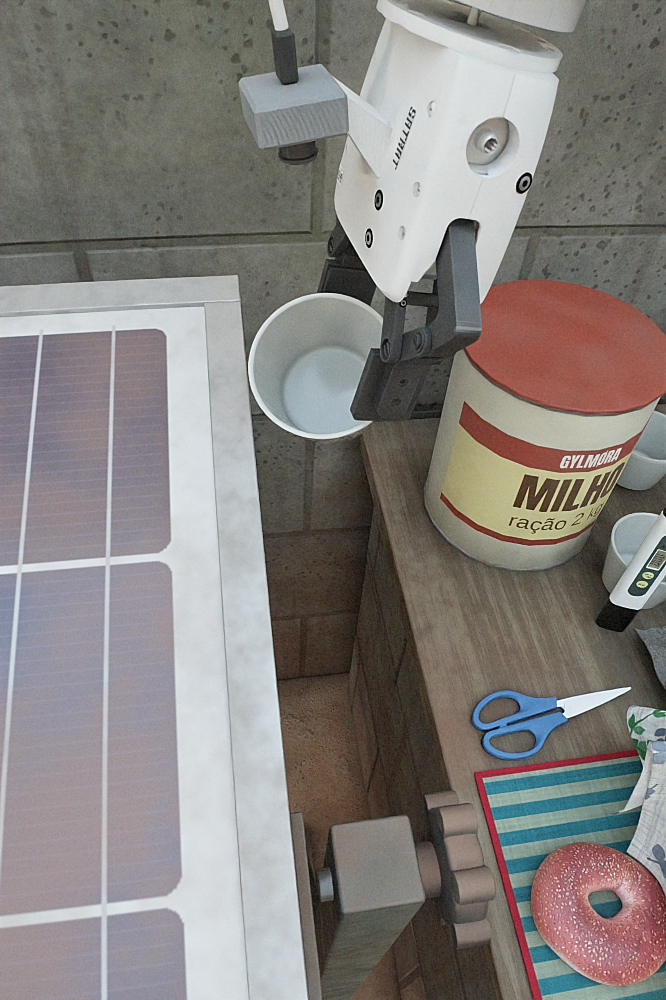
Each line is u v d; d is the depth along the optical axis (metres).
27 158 0.521
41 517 0.339
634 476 0.704
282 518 0.895
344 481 0.857
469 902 0.285
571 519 0.600
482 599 0.629
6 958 0.251
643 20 0.506
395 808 0.867
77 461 0.356
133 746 0.291
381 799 0.967
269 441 0.787
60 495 0.346
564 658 0.593
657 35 0.515
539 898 0.449
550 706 0.556
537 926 0.446
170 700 0.302
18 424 0.364
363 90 0.306
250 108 0.257
